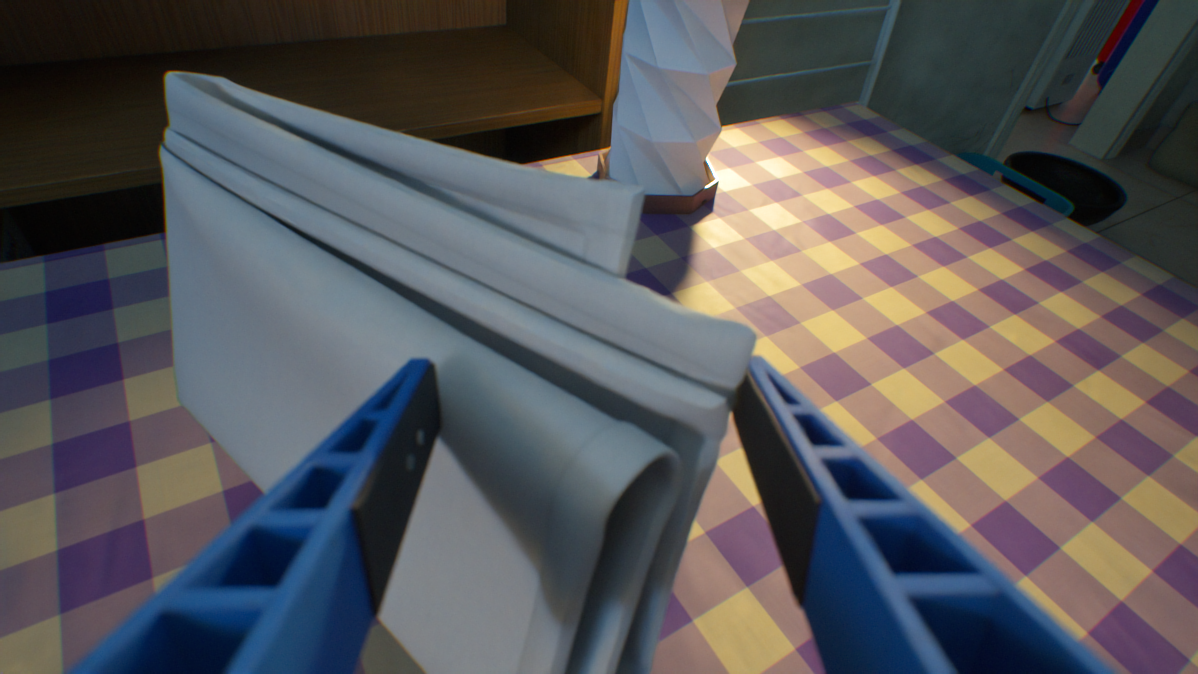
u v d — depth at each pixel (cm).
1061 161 230.9
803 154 78.5
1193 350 58.1
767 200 69.4
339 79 77.2
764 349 52.0
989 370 53.1
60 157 59.0
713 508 40.6
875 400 49.1
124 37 74.5
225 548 8.0
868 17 140.7
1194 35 235.9
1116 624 37.8
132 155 60.5
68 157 59.1
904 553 9.0
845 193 72.5
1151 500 44.9
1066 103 313.0
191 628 7.2
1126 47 302.8
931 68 164.8
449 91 78.1
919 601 7.4
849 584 8.2
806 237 64.9
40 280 48.7
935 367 52.6
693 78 57.0
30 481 36.9
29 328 45.2
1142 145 280.3
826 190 72.5
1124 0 277.5
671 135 60.4
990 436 47.7
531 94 80.1
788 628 35.5
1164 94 259.4
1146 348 57.6
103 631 31.7
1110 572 40.3
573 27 82.0
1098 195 225.2
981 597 7.4
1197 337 59.7
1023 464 46.0
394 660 32.1
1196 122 250.0
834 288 59.1
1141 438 49.2
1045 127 287.2
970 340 55.7
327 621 8.1
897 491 9.1
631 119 61.3
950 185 76.7
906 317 57.1
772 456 11.2
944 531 8.3
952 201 73.9
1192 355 57.6
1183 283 66.3
